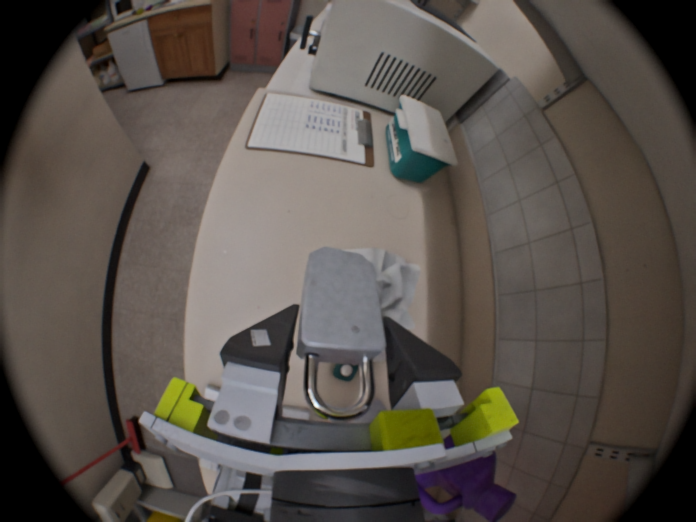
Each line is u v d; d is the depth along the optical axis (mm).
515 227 374
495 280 416
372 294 143
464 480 184
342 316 123
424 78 412
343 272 149
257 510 115
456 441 76
